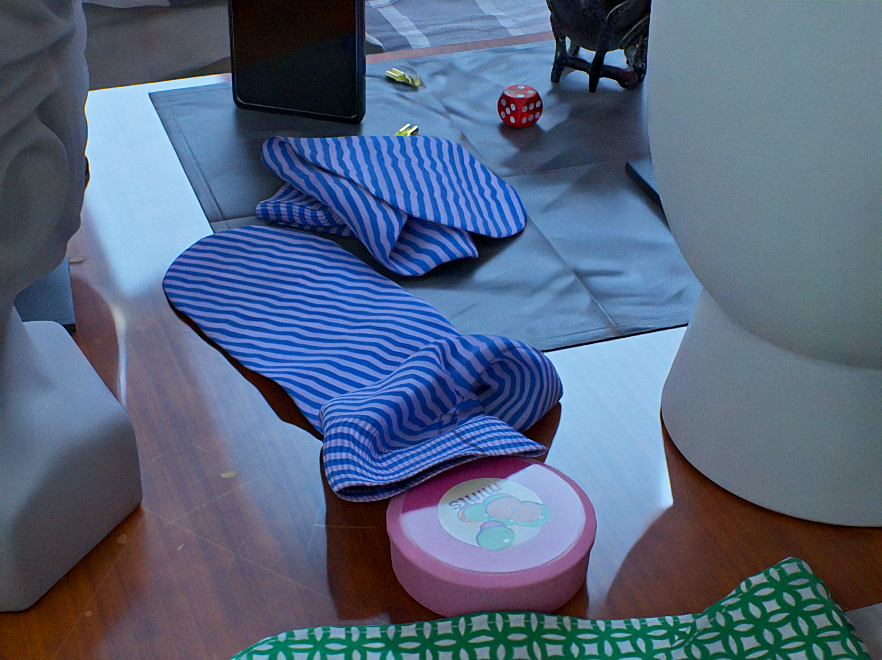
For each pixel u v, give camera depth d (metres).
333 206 0.708
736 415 0.570
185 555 0.548
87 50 1.175
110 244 0.711
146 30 1.198
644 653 0.510
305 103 0.806
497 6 1.484
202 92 0.833
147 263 0.699
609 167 0.776
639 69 0.845
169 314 0.667
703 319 0.586
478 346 0.603
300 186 0.726
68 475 0.523
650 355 0.650
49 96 0.460
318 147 0.747
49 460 0.517
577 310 0.674
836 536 0.563
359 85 0.794
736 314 0.548
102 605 0.528
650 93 0.535
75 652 0.511
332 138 0.758
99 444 0.535
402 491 0.544
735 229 0.511
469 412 0.599
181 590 0.535
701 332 0.587
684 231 0.539
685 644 0.511
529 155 0.784
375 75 0.853
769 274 0.513
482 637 0.512
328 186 0.713
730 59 0.482
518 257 0.708
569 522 0.535
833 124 0.469
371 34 1.415
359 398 0.583
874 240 0.486
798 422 0.556
